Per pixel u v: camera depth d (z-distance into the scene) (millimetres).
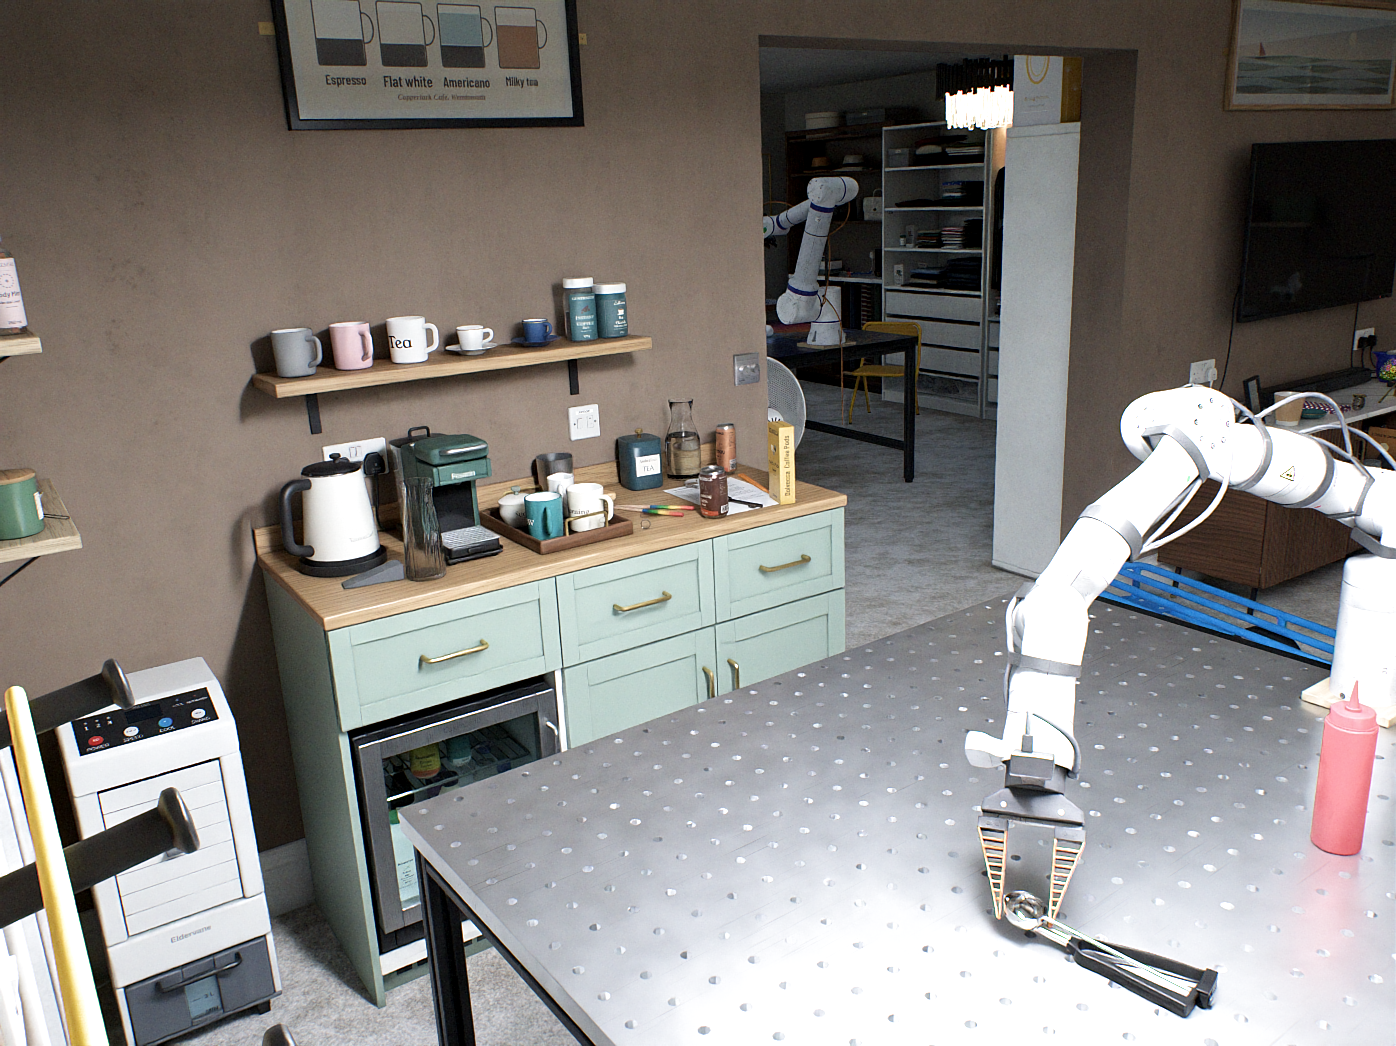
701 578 2623
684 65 2892
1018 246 4493
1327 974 1109
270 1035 283
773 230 5970
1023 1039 1044
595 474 2982
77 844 391
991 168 7469
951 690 1757
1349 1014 1056
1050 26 3575
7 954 790
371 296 2577
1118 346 4109
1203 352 4398
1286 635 3397
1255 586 4151
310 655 2306
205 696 2253
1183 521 4348
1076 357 4271
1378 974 1106
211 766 2212
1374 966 1117
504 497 2639
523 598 2374
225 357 2432
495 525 2623
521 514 2617
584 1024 1115
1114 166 3982
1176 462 1331
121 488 2374
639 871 1328
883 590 4731
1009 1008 1083
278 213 2430
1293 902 1219
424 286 2640
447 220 2637
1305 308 4515
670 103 2893
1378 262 4748
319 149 2448
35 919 1814
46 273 2218
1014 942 1176
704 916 1241
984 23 3421
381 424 2653
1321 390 4612
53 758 2412
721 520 2645
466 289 2698
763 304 3188
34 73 2139
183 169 2312
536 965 1186
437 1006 1556
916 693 1752
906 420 6295
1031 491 4678
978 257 8047
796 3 3038
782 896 1269
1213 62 4058
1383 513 1535
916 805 1445
